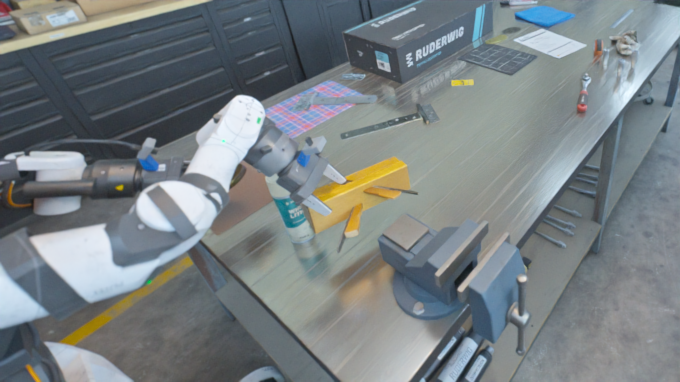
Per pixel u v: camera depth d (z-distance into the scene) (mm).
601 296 1777
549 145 1327
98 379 787
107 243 500
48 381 648
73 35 2131
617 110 1492
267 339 1447
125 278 508
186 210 569
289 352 1408
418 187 1174
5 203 818
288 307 872
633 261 1923
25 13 2030
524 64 1813
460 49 1967
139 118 2461
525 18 2267
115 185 893
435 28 1774
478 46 1985
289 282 922
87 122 2271
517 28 2178
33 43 2014
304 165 848
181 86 2599
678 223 2110
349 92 1636
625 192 2306
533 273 1649
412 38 1681
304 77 3355
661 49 1925
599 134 1371
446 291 797
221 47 2733
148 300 1810
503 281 733
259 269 952
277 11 3011
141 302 1803
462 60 1865
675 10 2370
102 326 1719
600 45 1859
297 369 1362
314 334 822
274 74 3102
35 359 641
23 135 2084
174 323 1718
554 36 2078
